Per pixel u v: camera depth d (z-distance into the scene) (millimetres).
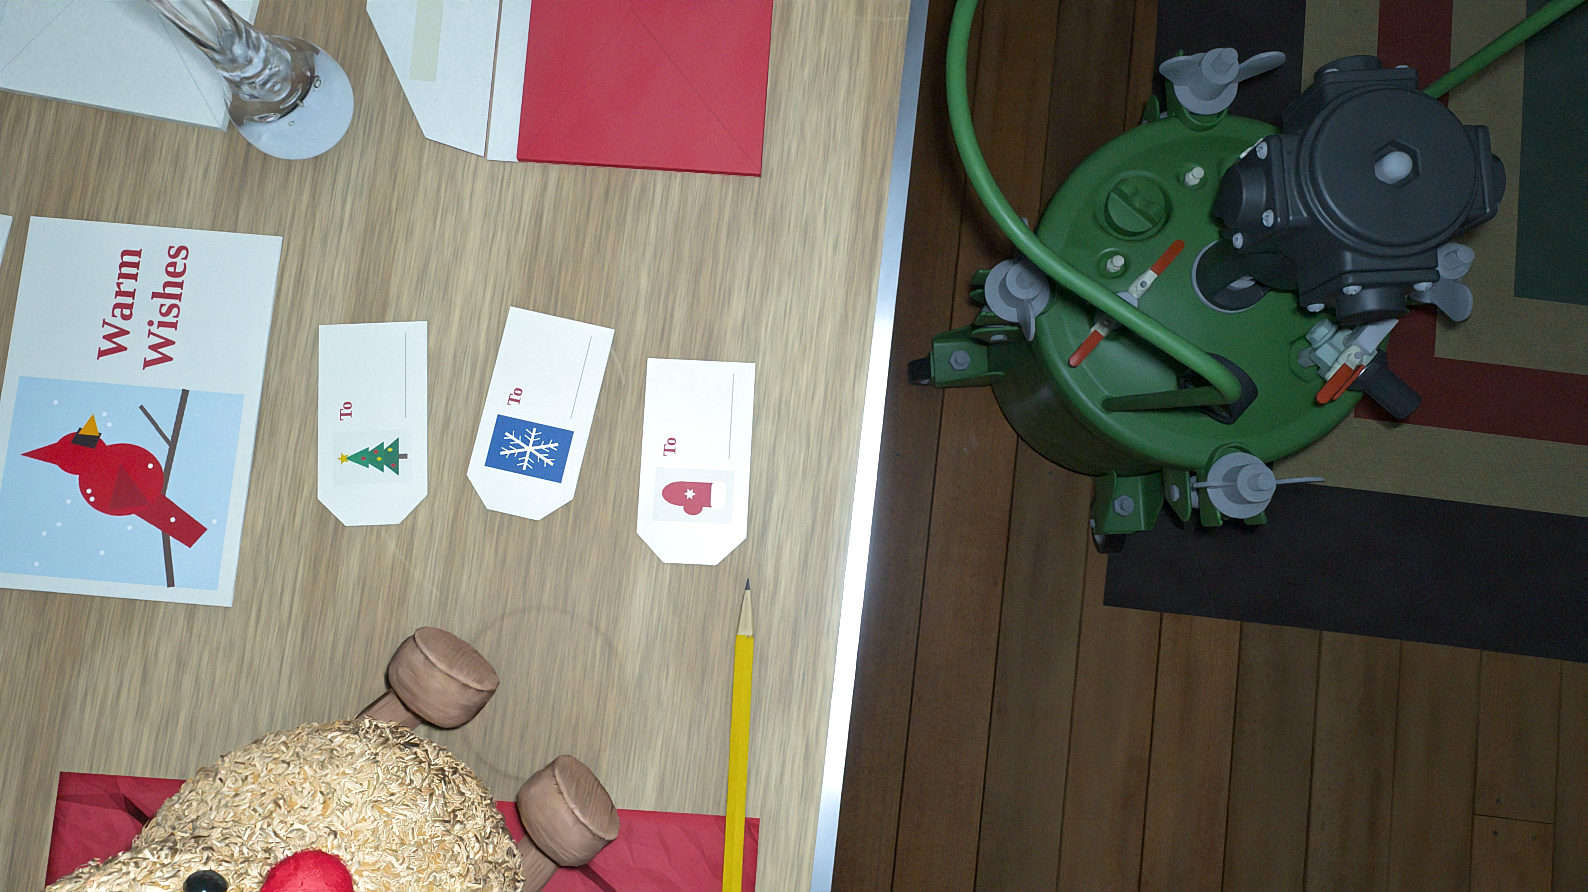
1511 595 1128
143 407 404
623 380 406
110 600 397
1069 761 1114
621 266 411
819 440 404
